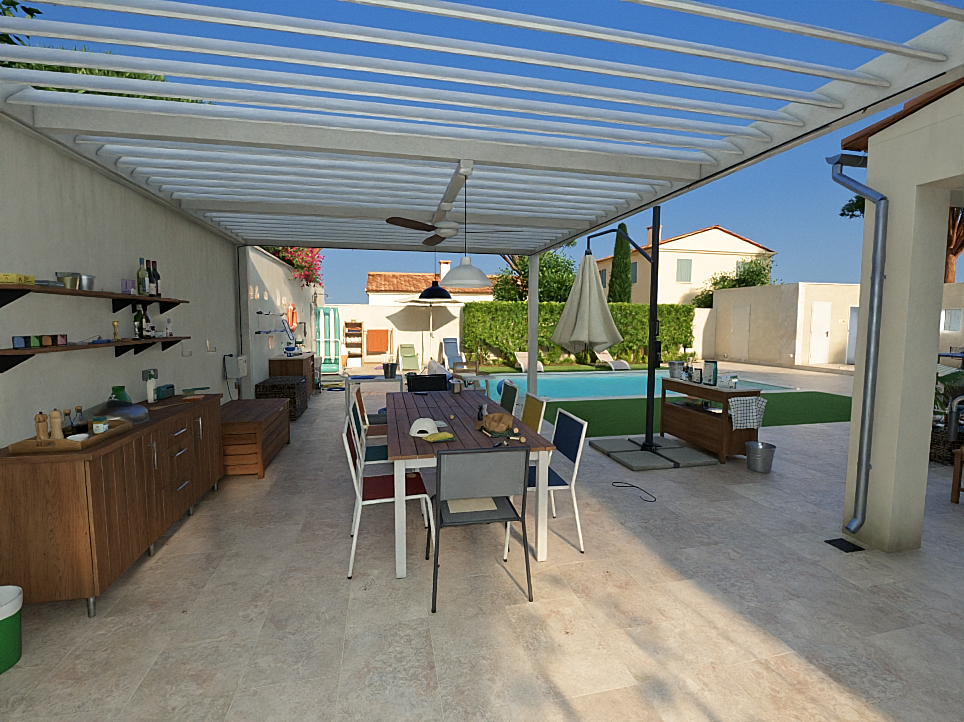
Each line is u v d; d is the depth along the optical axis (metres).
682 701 1.730
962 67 1.665
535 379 6.765
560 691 1.781
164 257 3.886
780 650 1.999
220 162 2.866
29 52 1.757
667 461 4.575
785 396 8.941
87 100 2.149
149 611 2.251
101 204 3.006
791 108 2.361
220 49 1.689
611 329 6.379
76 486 2.116
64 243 2.647
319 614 2.247
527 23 1.525
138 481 2.554
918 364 2.768
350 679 1.836
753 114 2.227
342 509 3.512
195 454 3.339
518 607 2.313
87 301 2.854
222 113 2.265
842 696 1.744
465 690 1.785
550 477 3.008
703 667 1.904
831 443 5.454
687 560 2.771
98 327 2.964
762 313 15.385
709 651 1.997
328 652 1.987
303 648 2.010
